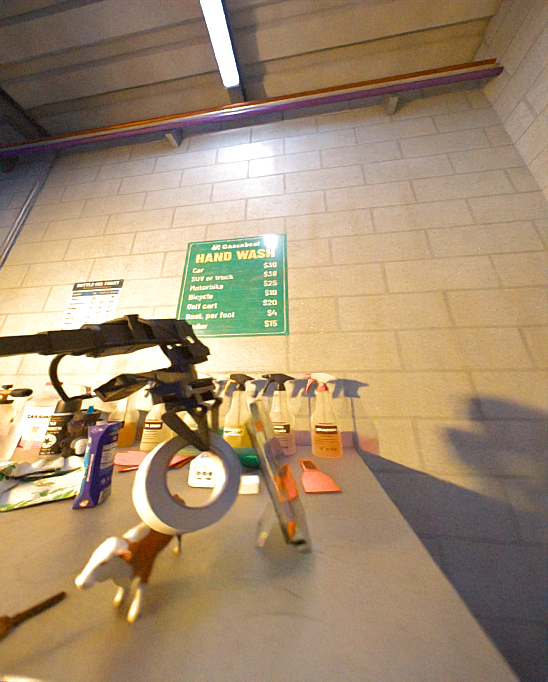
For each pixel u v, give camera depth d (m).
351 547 0.273
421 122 1.211
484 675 0.152
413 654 0.164
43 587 0.219
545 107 0.929
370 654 0.164
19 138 1.686
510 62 1.067
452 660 0.161
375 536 0.292
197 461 0.447
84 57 1.289
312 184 1.160
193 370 0.318
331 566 0.244
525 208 0.942
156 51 1.254
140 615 0.191
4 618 0.188
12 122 1.478
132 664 0.159
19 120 1.510
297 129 1.336
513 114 1.066
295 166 1.226
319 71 1.330
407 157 1.135
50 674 0.153
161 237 1.176
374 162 1.155
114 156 1.504
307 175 1.188
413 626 0.183
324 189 1.137
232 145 1.368
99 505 0.370
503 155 1.056
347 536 0.292
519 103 1.035
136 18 1.136
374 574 0.234
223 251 1.083
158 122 1.370
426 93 1.289
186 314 0.986
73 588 0.218
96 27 1.165
